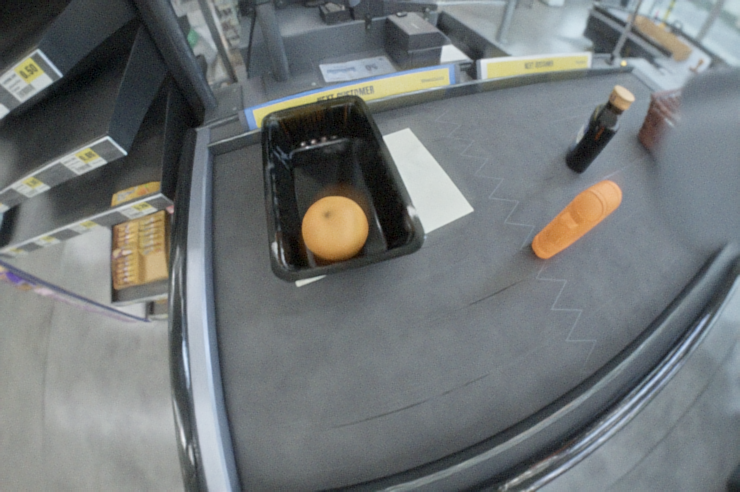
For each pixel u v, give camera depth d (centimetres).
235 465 18.9
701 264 20.0
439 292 26.8
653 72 48.3
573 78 46.6
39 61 20.1
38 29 33.3
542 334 22.2
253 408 22.0
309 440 19.9
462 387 21.0
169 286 28.0
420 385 21.8
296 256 28.4
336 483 17.3
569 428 16.0
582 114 39.7
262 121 36.3
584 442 13.5
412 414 20.3
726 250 17.6
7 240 45.7
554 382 19.1
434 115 42.4
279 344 25.7
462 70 47.5
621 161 32.6
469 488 14.8
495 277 26.7
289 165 38.6
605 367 18.0
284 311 27.7
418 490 16.0
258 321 27.3
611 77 46.6
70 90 45.0
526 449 16.1
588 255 25.7
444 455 17.6
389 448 18.8
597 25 82.0
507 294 25.4
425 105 44.1
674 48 53.5
